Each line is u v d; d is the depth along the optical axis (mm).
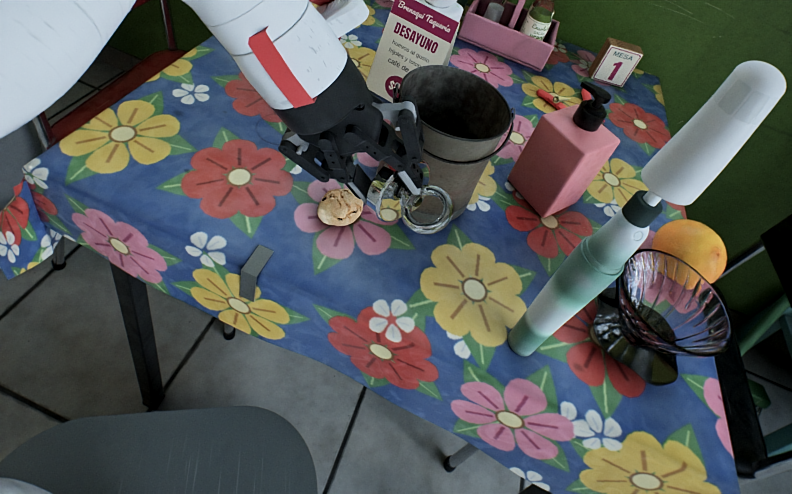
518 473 549
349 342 523
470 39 973
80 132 584
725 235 1361
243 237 532
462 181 567
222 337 1161
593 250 400
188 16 1527
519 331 494
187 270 539
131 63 1719
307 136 427
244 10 318
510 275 580
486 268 580
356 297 511
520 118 829
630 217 373
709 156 314
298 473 755
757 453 796
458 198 592
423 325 506
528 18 932
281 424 799
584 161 594
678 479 471
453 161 536
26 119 219
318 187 610
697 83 1153
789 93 1101
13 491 242
